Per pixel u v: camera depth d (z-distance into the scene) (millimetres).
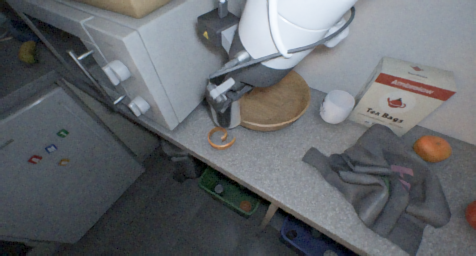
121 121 1074
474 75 382
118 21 323
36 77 664
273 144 481
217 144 485
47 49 770
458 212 378
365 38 436
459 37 356
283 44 144
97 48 369
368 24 415
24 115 672
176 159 1102
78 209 1025
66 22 359
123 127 1103
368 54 456
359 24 424
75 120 825
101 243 1142
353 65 492
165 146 1104
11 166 700
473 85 394
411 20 374
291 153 465
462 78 395
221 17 240
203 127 518
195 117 540
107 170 1083
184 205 1261
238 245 1120
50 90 717
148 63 348
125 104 550
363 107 473
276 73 191
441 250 342
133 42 307
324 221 374
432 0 341
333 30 190
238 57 175
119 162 1135
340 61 502
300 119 527
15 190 742
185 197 1292
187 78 459
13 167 706
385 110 451
